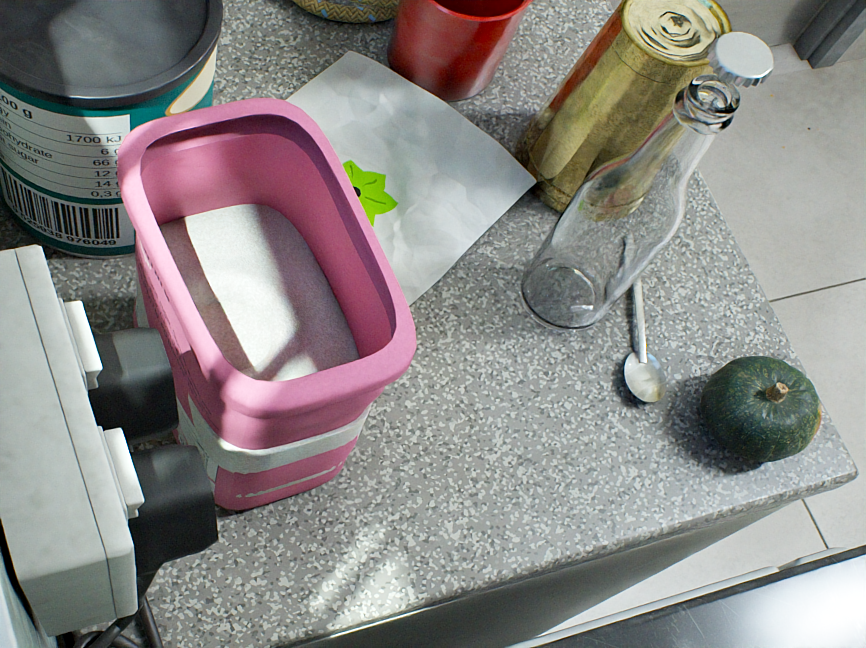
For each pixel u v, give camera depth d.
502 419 0.747
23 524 0.375
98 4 0.608
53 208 0.691
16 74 0.579
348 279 0.592
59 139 0.619
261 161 0.601
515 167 0.802
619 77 0.702
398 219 0.789
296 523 0.699
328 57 0.836
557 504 0.731
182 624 0.665
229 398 0.510
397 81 0.819
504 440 0.742
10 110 0.611
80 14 0.604
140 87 0.588
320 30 0.844
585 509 0.733
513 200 0.799
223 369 0.509
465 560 0.707
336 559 0.694
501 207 0.795
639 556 0.820
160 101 0.606
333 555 0.695
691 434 0.765
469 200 0.789
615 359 0.778
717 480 0.755
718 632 0.504
